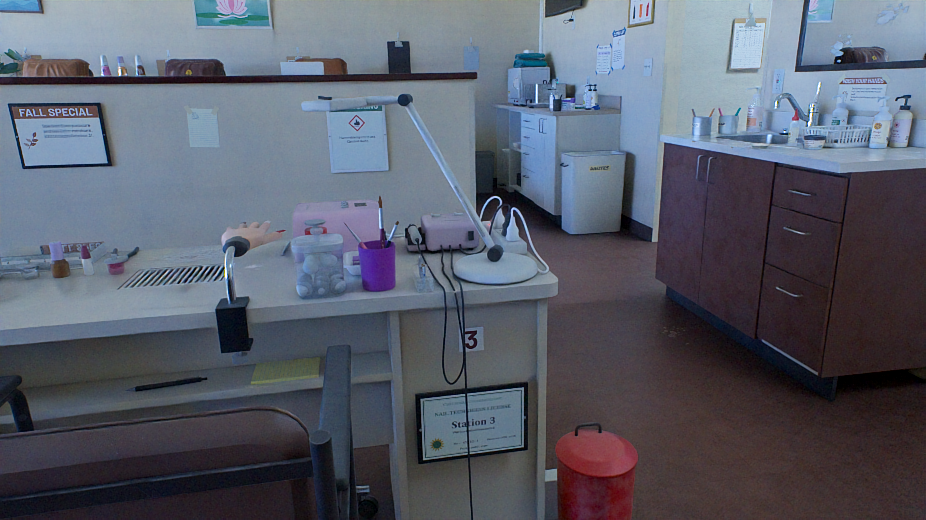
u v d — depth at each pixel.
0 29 5.656
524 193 5.721
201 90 2.452
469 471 1.279
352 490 1.238
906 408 2.214
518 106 5.775
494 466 1.352
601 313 3.131
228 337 1.116
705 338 2.812
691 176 2.915
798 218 2.253
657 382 2.418
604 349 2.717
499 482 1.365
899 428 2.093
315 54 6.184
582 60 5.497
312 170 2.610
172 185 2.523
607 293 3.418
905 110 2.330
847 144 2.381
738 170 2.566
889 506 1.725
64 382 1.233
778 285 2.383
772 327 2.435
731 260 2.655
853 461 1.920
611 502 1.386
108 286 1.259
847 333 2.196
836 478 1.841
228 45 6.020
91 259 1.435
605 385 2.401
